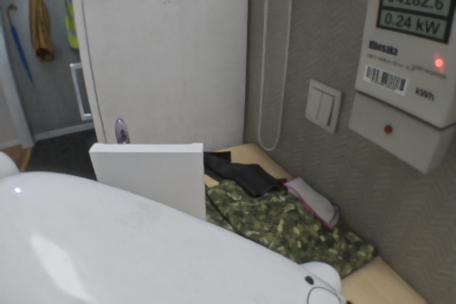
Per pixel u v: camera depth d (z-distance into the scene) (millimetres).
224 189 513
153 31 532
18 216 59
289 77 533
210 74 637
